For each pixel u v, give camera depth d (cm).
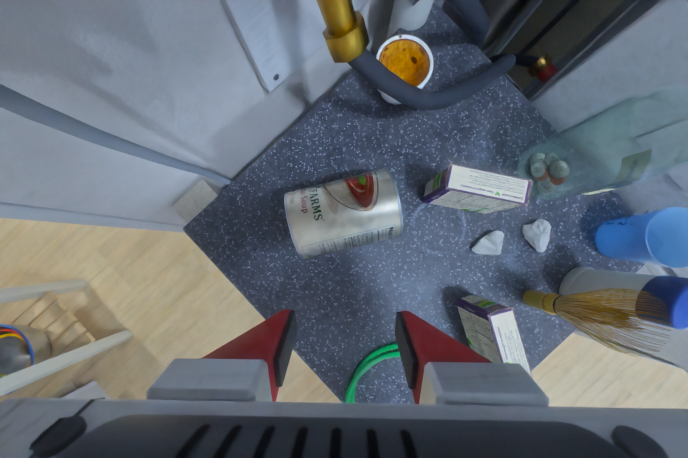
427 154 32.6
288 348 8.7
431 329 8.6
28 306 105.2
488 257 32.4
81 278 122.3
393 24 33.4
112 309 122.1
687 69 21.7
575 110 30.8
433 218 32.5
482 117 32.6
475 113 32.6
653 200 31.3
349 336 32.3
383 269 32.4
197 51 21.4
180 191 34.3
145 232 122.6
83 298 122.2
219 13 20.3
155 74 20.4
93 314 122.1
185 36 19.8
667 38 21.3
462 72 32.7
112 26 16.3
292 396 121.5
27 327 97.8
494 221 32.5
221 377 6.1
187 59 21.3
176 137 26.8
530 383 6.0
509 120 32.6
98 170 23.3
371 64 20.1
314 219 24.5
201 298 122.1
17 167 18.5
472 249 31.8
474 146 32.6
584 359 121.6
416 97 23.2
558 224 32.4
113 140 13.3
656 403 121.2
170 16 18.1
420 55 29.0
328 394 121.5
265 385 6.6
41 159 19.2
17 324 98.3
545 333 32.3
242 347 7.6
